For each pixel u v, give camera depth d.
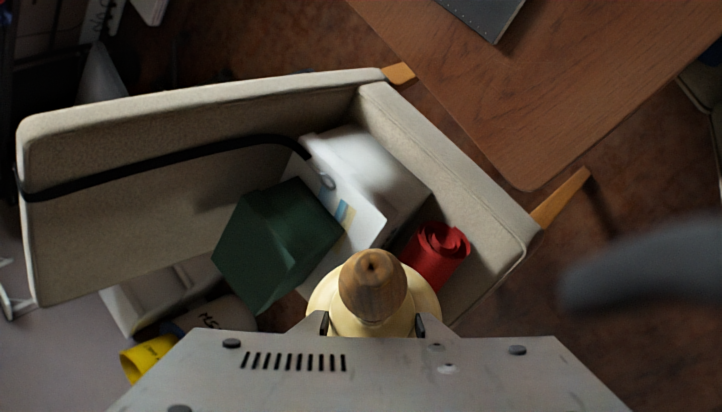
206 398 0.119
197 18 1.927
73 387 1.970
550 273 1.390
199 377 0.131
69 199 0.683
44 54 2.229
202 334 0.167
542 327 1.459
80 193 0.691
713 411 1.182
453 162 0.950
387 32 0.565
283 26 1.673
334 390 0.130
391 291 0.174
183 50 2.044
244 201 0.829
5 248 2.113
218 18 1.852
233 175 0.940
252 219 0.831
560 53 0.460
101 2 2.298
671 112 1.060
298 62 1.685
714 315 1.124
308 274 0.984
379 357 0.155
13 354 1.876
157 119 0.708
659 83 0.412
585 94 0.458
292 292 2.113
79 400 1.953
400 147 0.966
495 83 0.510
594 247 1.287
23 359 1.894
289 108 0.896
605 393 0.124
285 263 0.817
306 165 0.905
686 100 1.029
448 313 1.026
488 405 0.121
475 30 0.491
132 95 2.418
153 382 0.124
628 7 0.405
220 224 1.053
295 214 0.866
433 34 0.532
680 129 1.059
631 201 1.189
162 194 0.836
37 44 2.205
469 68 0.522
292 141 0.891
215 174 0.894
